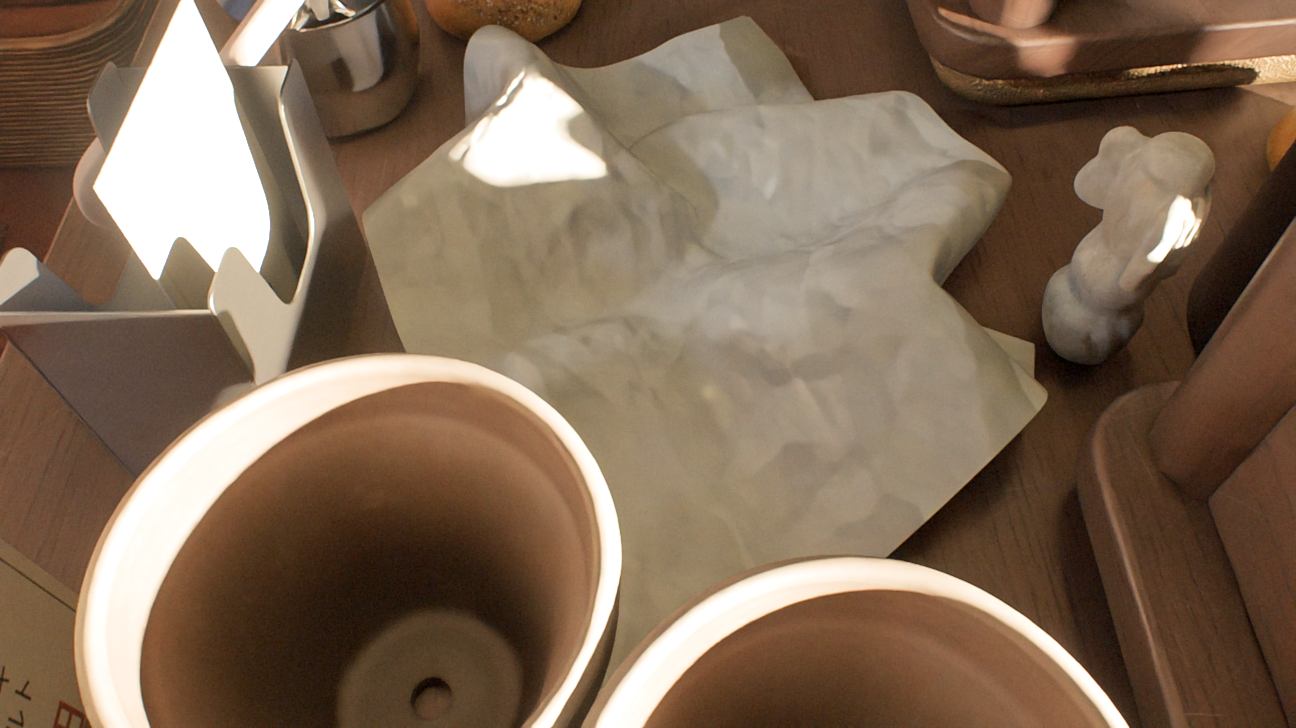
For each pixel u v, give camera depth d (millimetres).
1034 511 325
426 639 296
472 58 406
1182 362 359
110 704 194
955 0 410
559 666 223
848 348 319
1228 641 249
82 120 769
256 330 290
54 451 346
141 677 212
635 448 339
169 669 222
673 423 344
